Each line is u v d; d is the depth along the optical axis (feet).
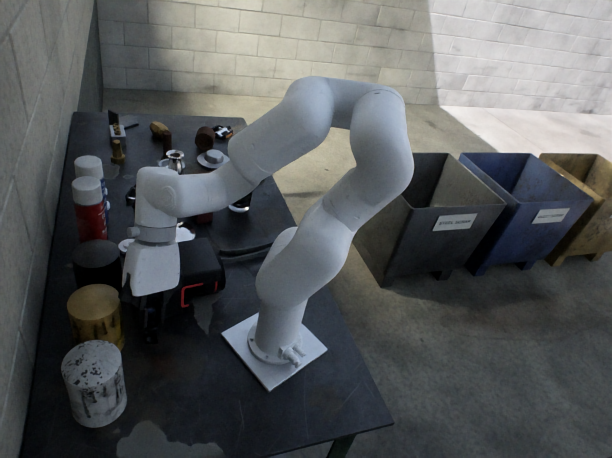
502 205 7.485
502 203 7.594
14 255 2.542
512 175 9.826
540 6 15.994
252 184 2.363
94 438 2.507
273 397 2.922
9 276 2.413
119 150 4.730
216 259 3.284
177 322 3.261
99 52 12.021
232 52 13.540
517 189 9.930
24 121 2.981
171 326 3.223
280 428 2.763
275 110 2.085
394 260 7.628
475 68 16.842
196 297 3.484
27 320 2.744
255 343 3.162
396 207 7.242
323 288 3.827
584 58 18.275
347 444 3.271
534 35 16.732
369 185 2.112
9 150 2.573
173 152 3.565
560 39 17.244
